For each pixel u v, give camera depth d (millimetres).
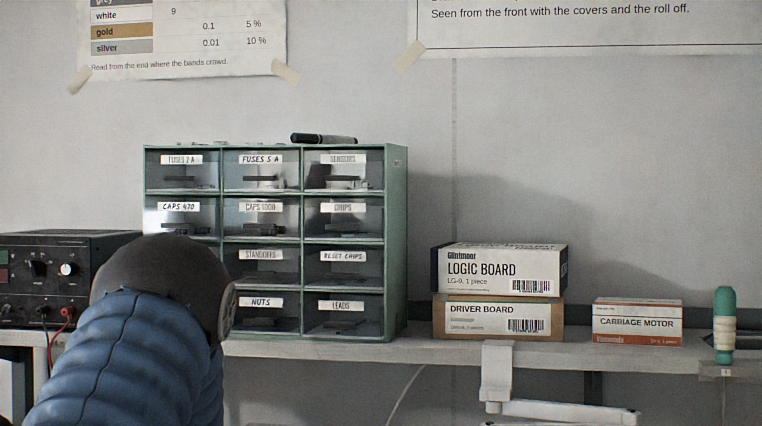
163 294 690
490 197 1632
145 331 650
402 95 1661
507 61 1623
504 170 1627
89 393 603
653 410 1580
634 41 1571
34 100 1809
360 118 1678
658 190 1574
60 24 1796
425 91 1653
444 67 1646
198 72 1730
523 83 1618
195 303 698
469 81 1637
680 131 1566
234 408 1733
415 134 1658
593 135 1595
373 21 1670
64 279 1502
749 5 1534
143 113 1763
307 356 1412
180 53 1737
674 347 1370
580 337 1461
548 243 1613
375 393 1678
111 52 1769
